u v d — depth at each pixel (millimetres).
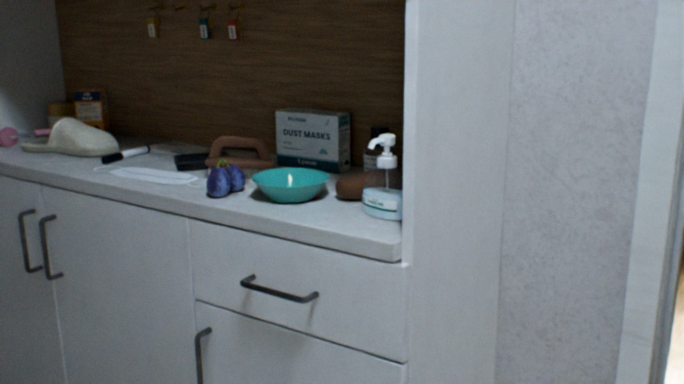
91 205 1336
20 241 1512
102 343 1425
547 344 1283
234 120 1573
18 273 1548
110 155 1449
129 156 1496
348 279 1022
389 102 1336
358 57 1352
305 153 1380
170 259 1241
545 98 1180
